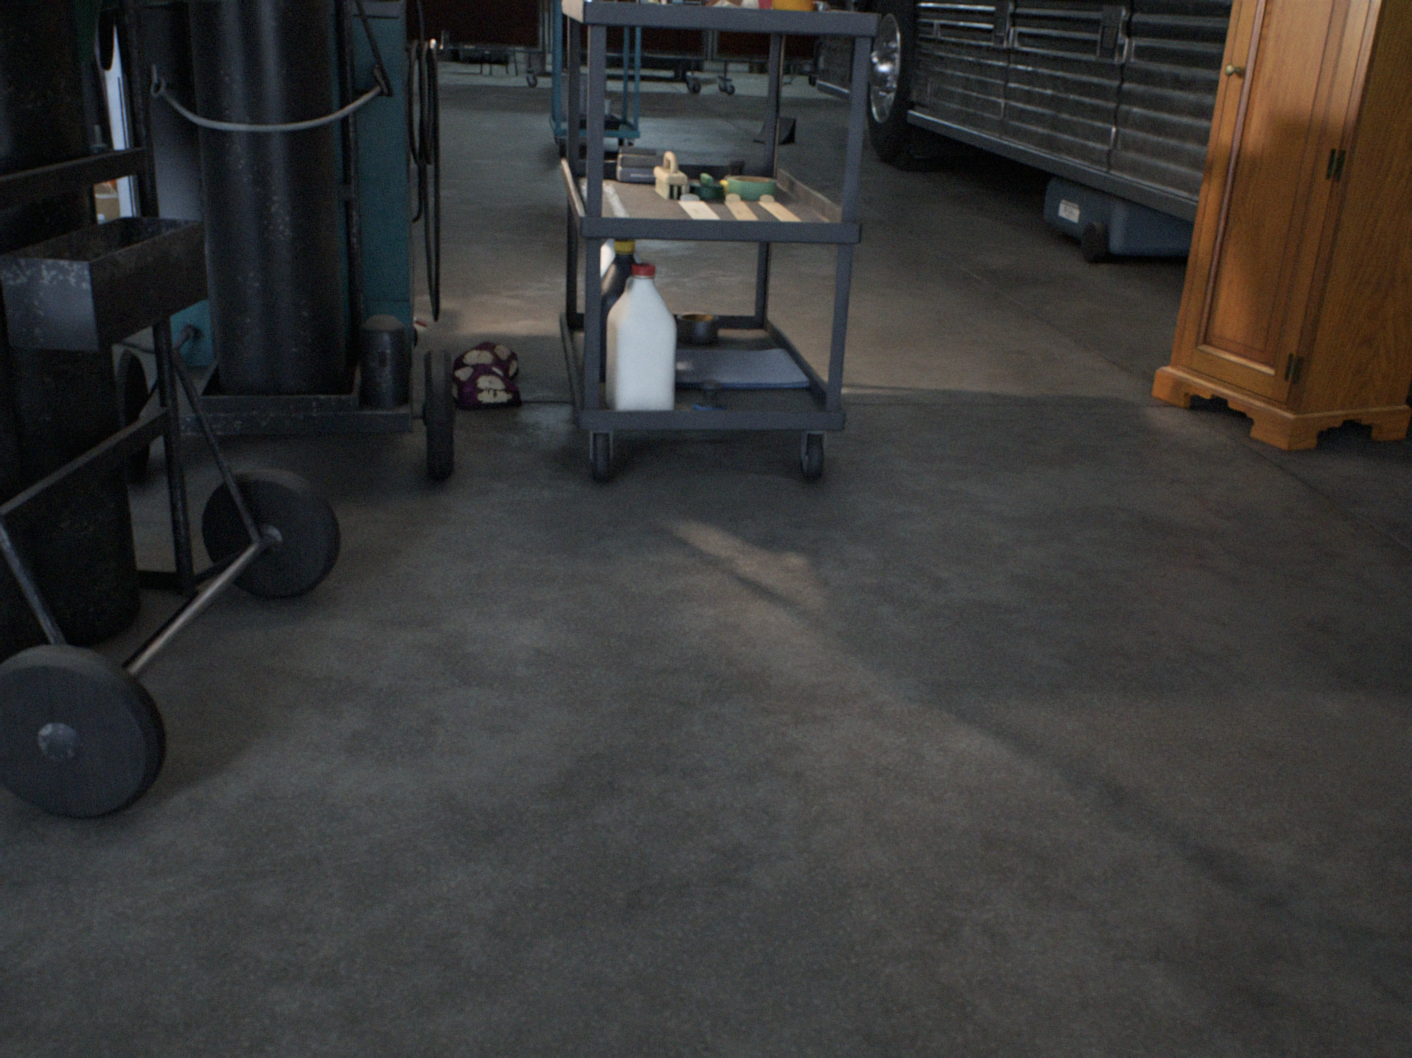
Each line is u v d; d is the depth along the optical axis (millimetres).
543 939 1404
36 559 1829
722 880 1511
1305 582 2388
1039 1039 1301
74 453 1814
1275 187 3085
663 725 1822
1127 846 1608
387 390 2526
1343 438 3223
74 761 1520
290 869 1493
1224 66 3188
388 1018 1287
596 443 2648
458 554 2331
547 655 1996
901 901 1490
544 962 1371
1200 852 1604
